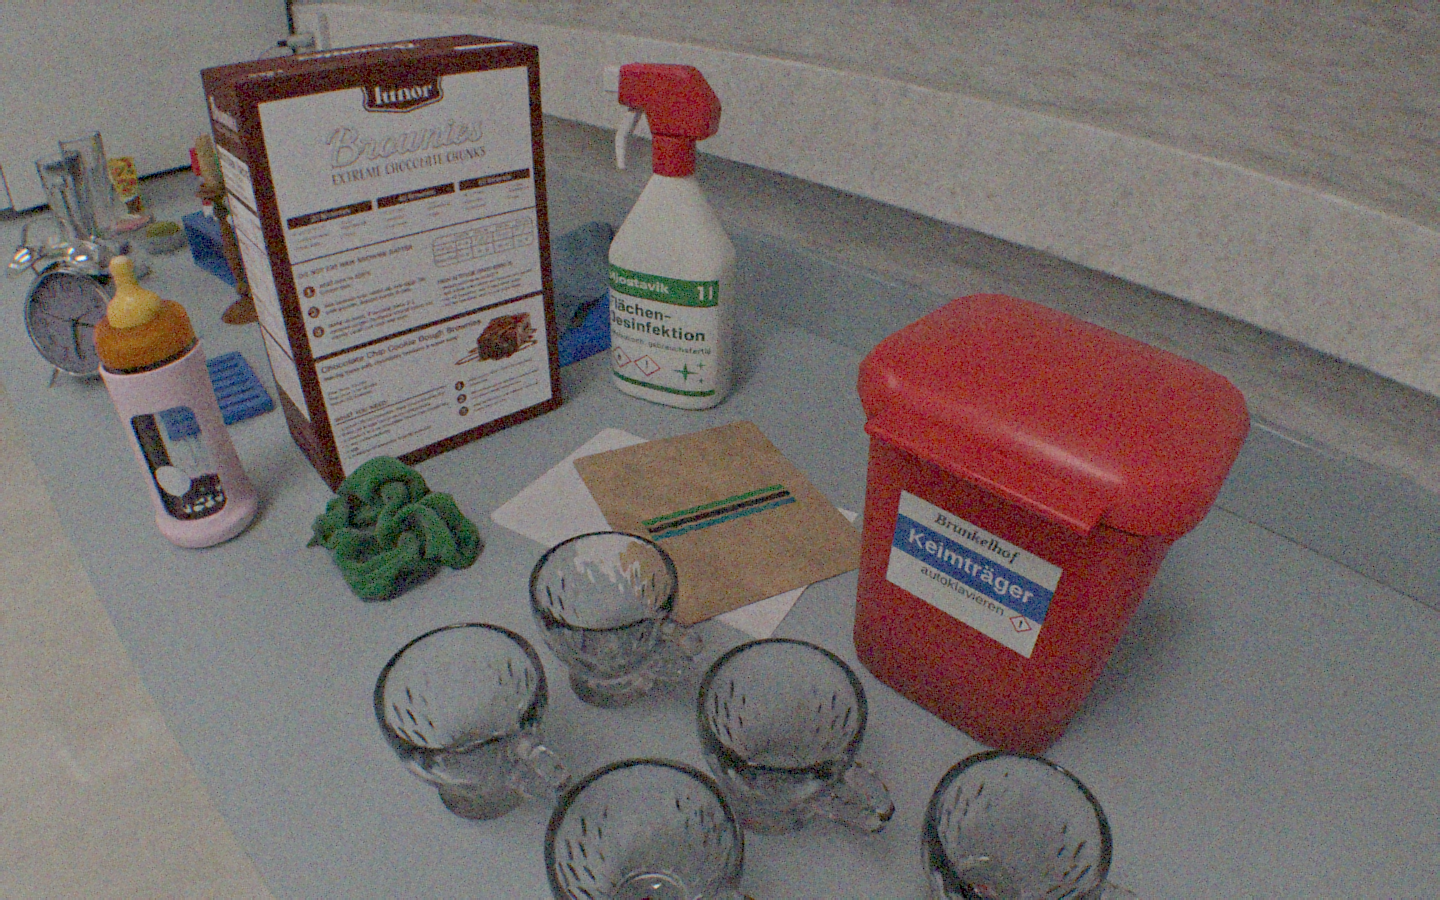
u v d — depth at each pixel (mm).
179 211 1060
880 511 388
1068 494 296
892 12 629
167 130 1175
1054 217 568
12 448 2024
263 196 425
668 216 591
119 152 1128
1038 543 332
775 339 796
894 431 323
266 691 410
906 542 382
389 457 524
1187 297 531
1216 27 484
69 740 1301
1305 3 442
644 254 605
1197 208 501
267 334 532
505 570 504
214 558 489
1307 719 440
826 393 715
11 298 807
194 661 420
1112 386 334
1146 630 497
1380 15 416
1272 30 463
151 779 1268
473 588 489
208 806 1245
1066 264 633
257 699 405
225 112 418
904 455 358
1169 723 436
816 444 646
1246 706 447
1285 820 383
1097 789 399
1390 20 414
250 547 501
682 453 620
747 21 719
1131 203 528
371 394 536
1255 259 490
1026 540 335
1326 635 500
